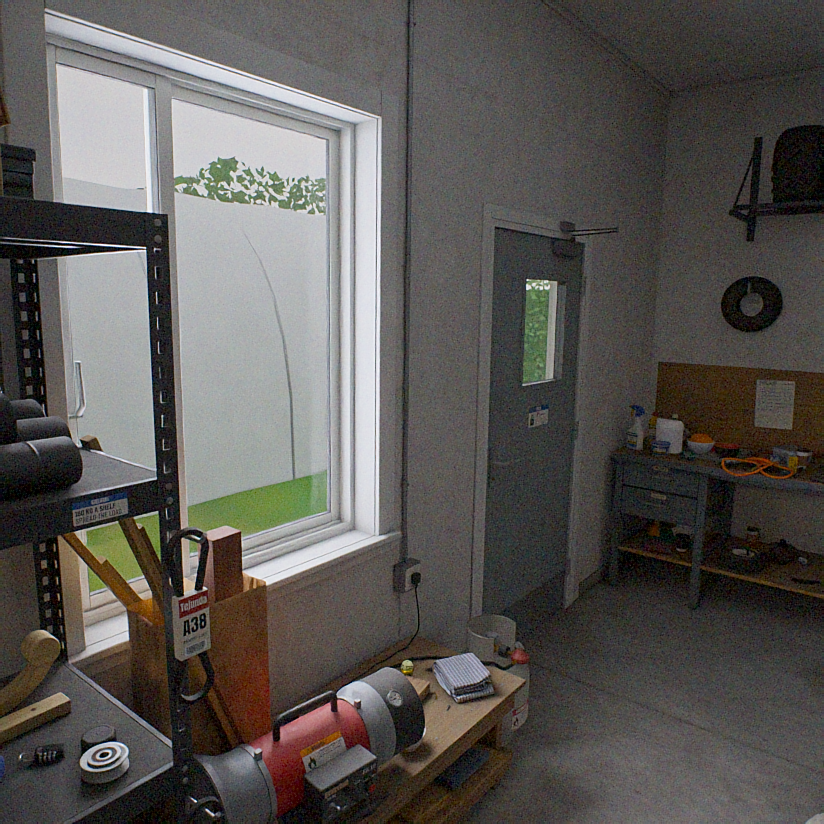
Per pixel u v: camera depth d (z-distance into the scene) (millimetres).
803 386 3879
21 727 1200
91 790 1068
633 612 3726
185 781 1147
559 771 2438
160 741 1195
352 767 1544
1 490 901
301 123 2107
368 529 2399
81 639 1557
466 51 2487
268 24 1790
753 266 3992
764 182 3899
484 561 3023
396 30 2180
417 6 2246
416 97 2296
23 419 1108
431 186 2416
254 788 1436
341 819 1640
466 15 2462
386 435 2348
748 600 3889
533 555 3403
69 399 1599
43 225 875
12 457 915
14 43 1305
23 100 1331
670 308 4330
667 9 2998
